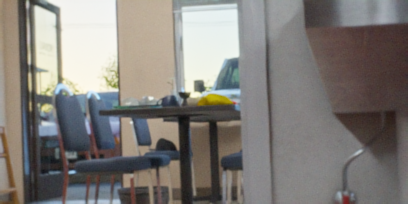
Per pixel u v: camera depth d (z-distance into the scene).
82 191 9.529
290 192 1.883
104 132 5.369
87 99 5.283
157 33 7.706
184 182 5.003
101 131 5.297
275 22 1.902
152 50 7.707
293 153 1.885
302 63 1.890
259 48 1.891
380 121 1.860
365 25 1.519
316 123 1.880
